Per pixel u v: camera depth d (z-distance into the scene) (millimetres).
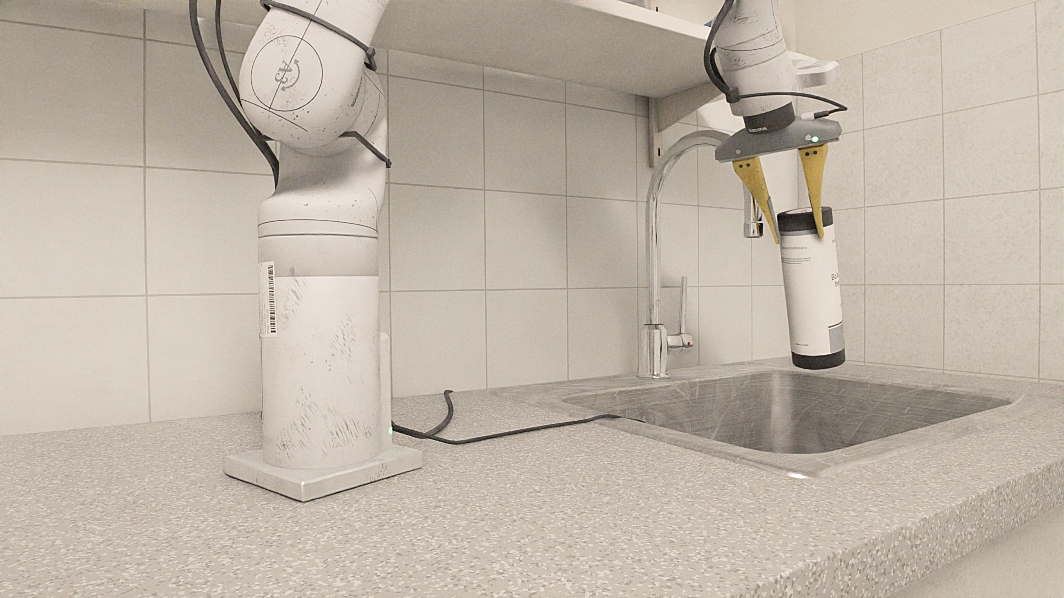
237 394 815
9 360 690
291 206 479
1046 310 1005
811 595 345
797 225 802
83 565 344
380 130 543
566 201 1074
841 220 1305
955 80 1111
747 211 846
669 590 317
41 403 706
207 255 795
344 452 491
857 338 1282
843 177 1299
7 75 684
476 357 991
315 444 482
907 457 544
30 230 698
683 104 1104
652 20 820
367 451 506
